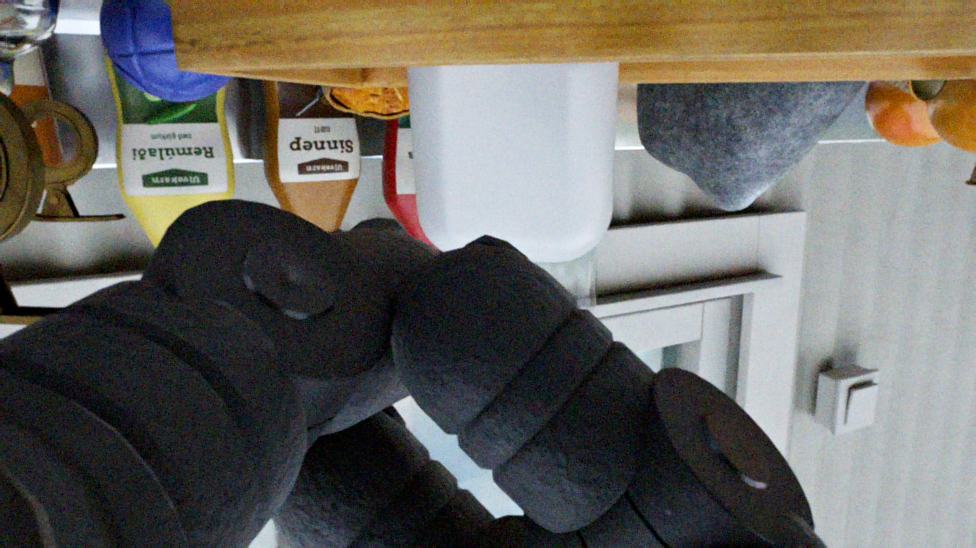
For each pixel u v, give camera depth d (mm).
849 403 937
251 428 54
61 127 471
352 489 80
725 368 900
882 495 1130
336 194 480
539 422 65
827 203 931
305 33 199
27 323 129
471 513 84
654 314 828
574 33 185
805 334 968
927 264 1048
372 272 78
